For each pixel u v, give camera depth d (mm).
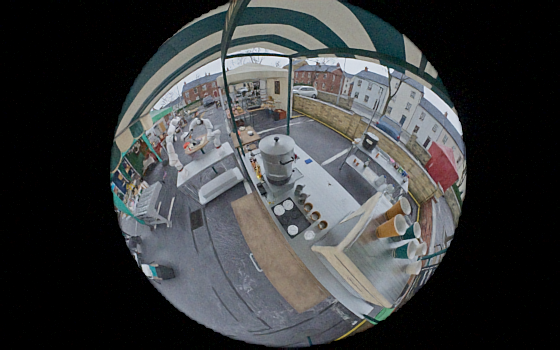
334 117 3829
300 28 196
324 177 1133
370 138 1538
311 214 794
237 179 1985
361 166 2138
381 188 1697
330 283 419
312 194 986
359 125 3022
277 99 4570
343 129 3738
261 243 665
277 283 443
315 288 403
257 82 5798
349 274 234
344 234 364
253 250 618
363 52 218
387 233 224
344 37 177
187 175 1122
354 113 2899
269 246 653
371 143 1563
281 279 469
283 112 4323
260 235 709
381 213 353
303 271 517
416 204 1496
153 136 3197
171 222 1127
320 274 489
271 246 655
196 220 1392
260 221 791
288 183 914
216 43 168
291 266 548
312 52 474
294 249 644
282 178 819
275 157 633
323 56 525
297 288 414
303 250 638
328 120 4185
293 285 434
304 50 510
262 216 822
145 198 671
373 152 1679
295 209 868
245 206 873
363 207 493
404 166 1948
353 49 247
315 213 847
